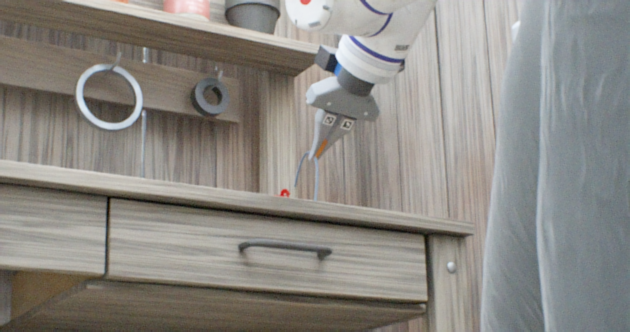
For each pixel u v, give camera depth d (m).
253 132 2.080
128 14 1.774
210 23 1.855
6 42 1.795
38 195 1.217
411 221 1.463
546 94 0.607
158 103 1.918
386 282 1.438
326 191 2.135
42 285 1.493
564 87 0.601
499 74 1.828
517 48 0.746
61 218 1.224
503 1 1.842
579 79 0.598
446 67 1.971
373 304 1.444
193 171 1.987
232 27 1.877
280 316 1.486
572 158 0.577
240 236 1.338
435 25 2.019
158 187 1.274
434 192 1.952
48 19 1.783
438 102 1.977
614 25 0.602
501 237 0.730
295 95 2.158
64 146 1.864
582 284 0.537
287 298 1.375
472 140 1.874
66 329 1.561
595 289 0.535
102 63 1.880
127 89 1.893
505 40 1.824
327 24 1.387
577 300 0.533
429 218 1.481
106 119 1.923
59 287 1.418
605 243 0.548
